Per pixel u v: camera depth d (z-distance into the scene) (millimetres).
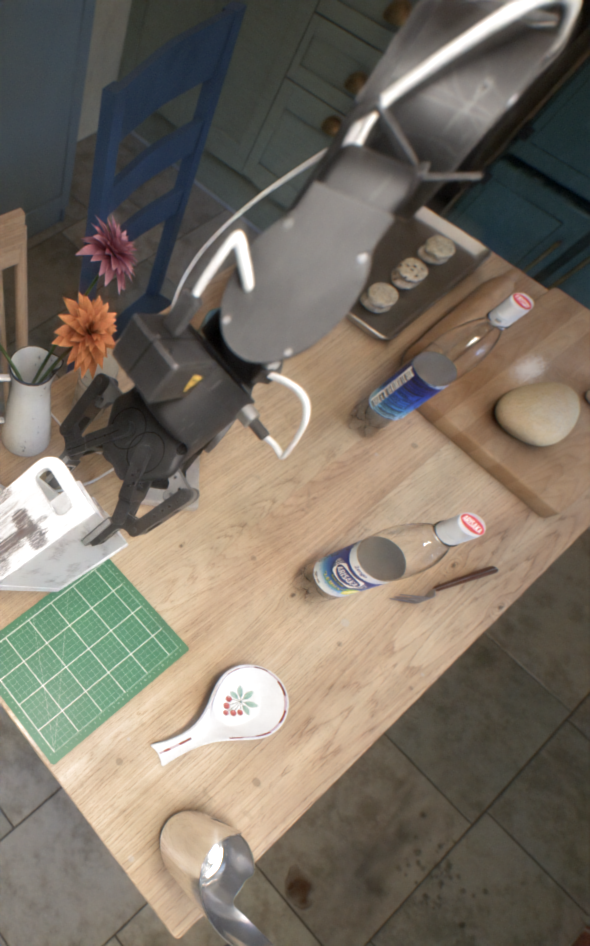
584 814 1244
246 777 555
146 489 329
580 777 1272
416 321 764
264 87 1551
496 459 661
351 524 654
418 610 617
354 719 575
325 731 571
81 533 345
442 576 631
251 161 1712
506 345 722
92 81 1871
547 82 1546
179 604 619
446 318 712
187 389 220
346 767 559
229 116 1688
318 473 679
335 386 725
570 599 1424
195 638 605
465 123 160
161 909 514
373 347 748
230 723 567
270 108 1576
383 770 1277
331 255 164
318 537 648
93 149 2037
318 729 572
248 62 1550
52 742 564
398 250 809
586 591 1431
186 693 584
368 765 1281
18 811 1246
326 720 575
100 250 434
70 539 345
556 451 665
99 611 613
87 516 305
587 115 1219
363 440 696
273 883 1195
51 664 593
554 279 1439
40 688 584
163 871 525
